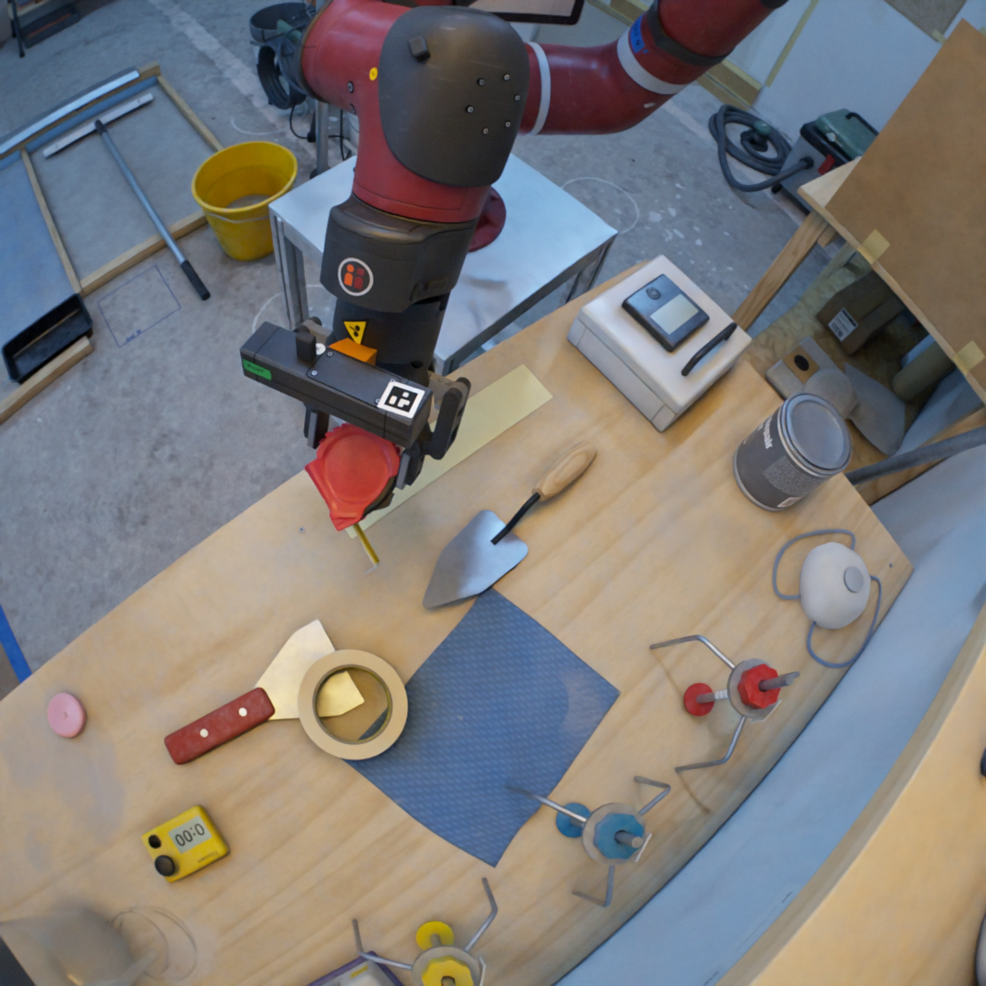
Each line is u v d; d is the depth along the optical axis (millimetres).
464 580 701
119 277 1655
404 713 627
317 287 1762
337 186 1021
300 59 353
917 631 692
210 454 1527
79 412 1487
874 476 1008
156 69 1949
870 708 638
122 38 2125
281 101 1903
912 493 1182
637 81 667
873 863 175
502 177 1097
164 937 504
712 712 718
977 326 907
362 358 390
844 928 165
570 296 1266
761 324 2045
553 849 630
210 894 538
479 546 727
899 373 1705
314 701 607
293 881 565
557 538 760
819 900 170
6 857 482
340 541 709
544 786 653
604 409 836
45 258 1630
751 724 721
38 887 482
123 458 1472
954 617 632
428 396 378
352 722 641
